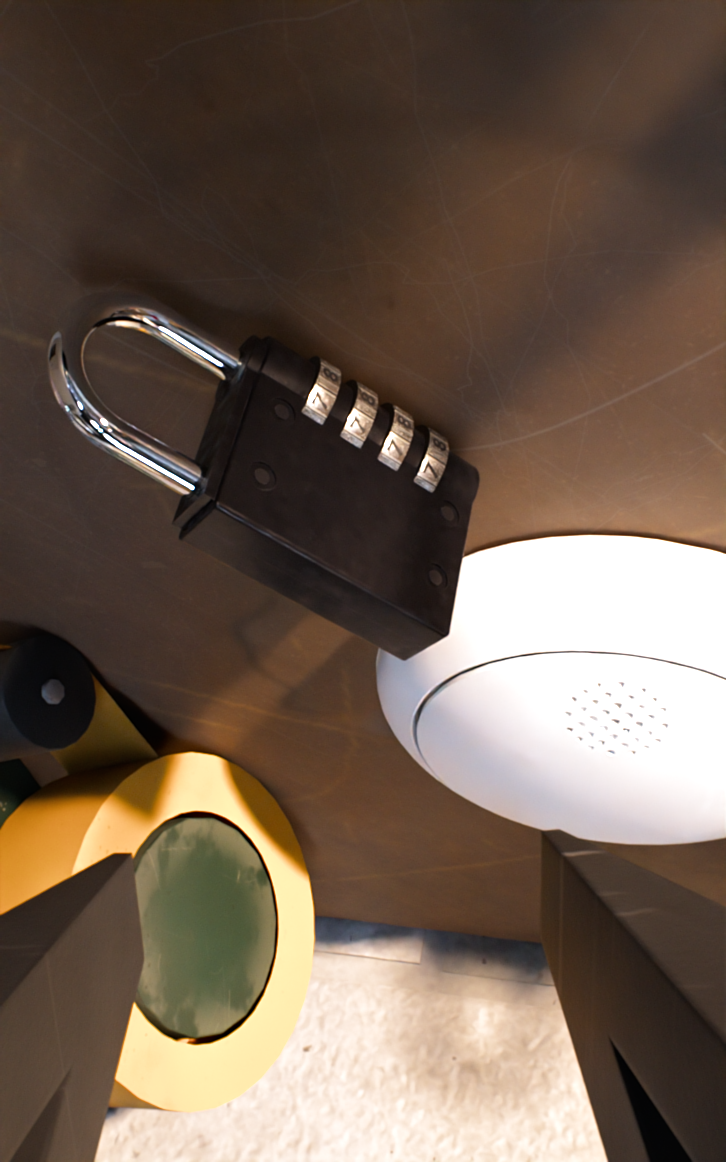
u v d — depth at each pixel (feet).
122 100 0.668
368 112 0.644
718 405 0.771
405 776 1.323
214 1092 1.253
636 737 0.928
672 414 0.785
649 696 0.898
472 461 0.863
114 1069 0.292
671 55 0.585
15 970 0.240
